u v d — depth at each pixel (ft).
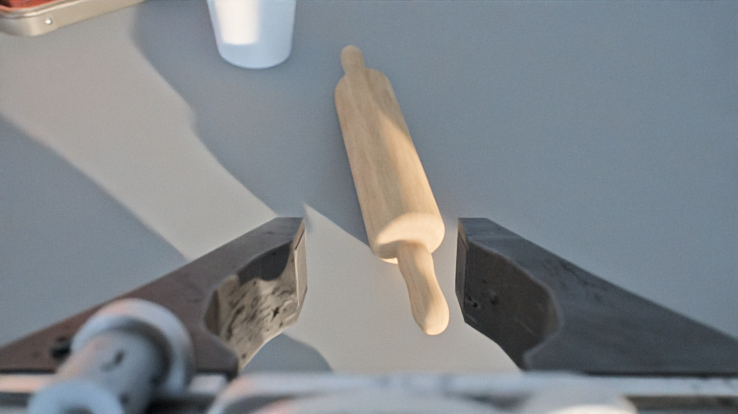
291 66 1.285
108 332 0.226
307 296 0.846
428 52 1.423
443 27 1.532
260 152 1.060
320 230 0.943
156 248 0.868
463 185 1.079
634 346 0.274
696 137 1.323
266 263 0.411
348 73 1.086
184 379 0.241
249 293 0.392
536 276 0.362
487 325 0.431
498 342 0.421
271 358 0.766
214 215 0.933
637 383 0.247
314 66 1.299
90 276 0.815
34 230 0.858
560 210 1.068
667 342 0.278
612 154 1.224
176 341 0.236
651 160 1.230
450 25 1.547
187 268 0.375
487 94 1.323
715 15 1.883
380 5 1.571
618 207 1.100
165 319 0.238
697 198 1.157
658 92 1.450
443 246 0.959
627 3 1.845
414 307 0.769
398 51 1.404
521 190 1.093
